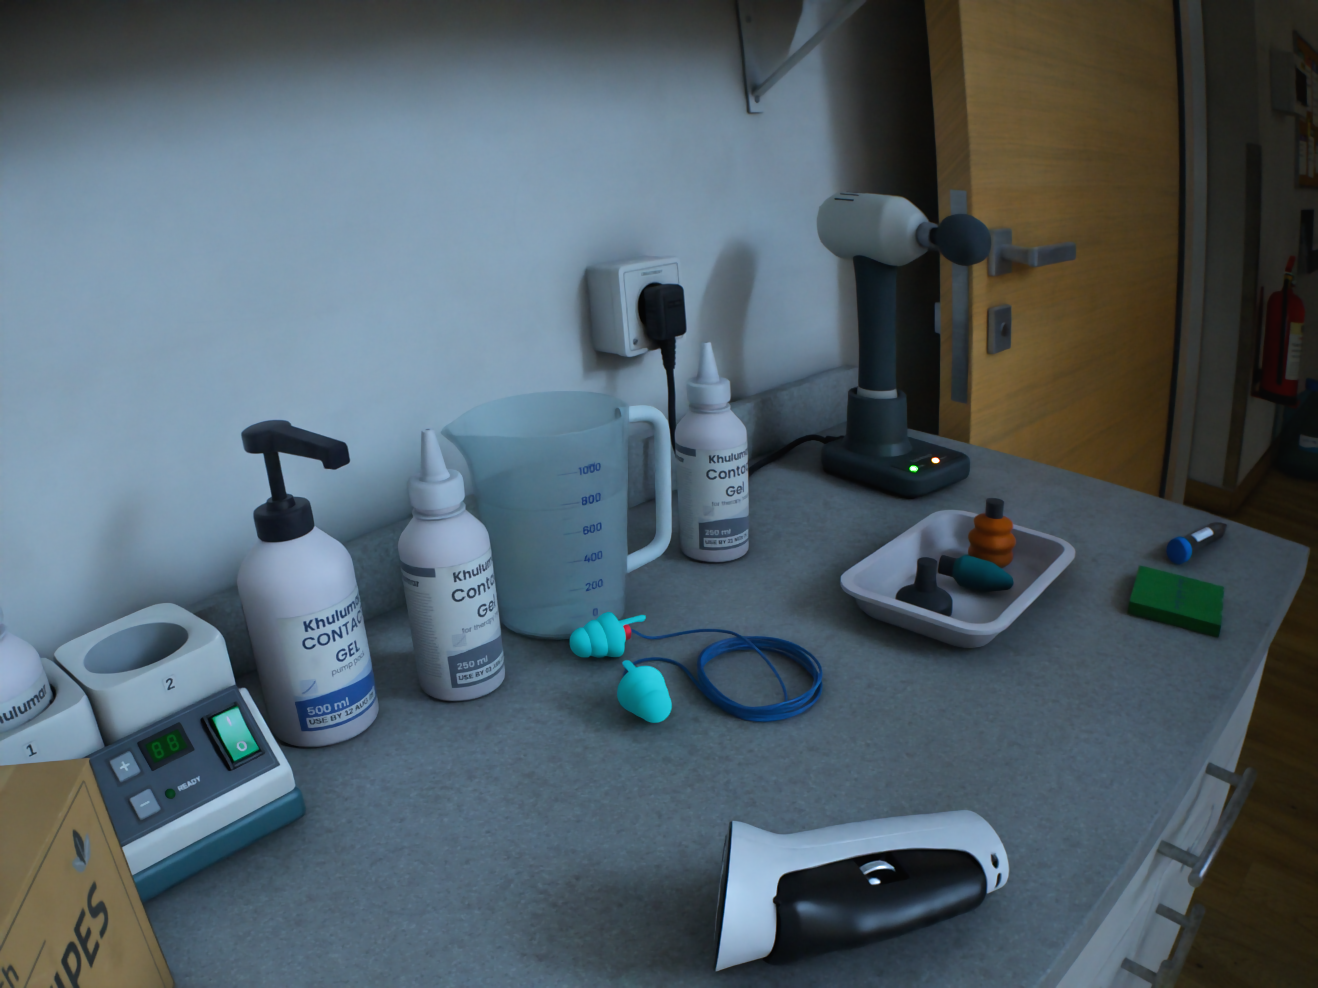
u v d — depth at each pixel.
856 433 0.918
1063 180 1.021
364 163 0.679
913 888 0.414
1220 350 2.637
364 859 0.544
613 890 0.497
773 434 1.011
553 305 0.826
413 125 0.689
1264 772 1.742
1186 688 0.561
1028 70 0.902
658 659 0.680
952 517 0.775
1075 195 1.053
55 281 0.586
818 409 1.046
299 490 0.749
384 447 0.780
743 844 0.424
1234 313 2.536
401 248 0.724
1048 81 0.937
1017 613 0.624
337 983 0.468
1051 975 0.404
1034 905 0.435
